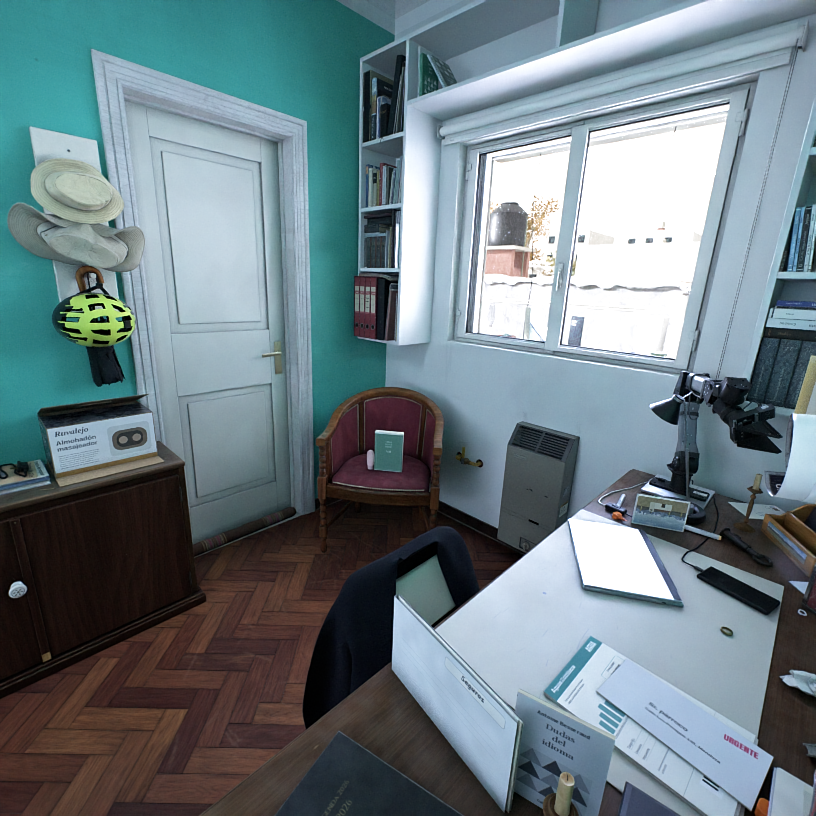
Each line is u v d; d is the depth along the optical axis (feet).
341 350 8.822
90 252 5.037
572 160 6.398
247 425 8.099
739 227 5.076
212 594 6.673
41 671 5.150
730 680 2.749
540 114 6.369
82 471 5.408
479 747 2.102
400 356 9.436
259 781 2.101
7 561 4.717
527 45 6.415
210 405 7.515
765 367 4.452
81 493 5.129
